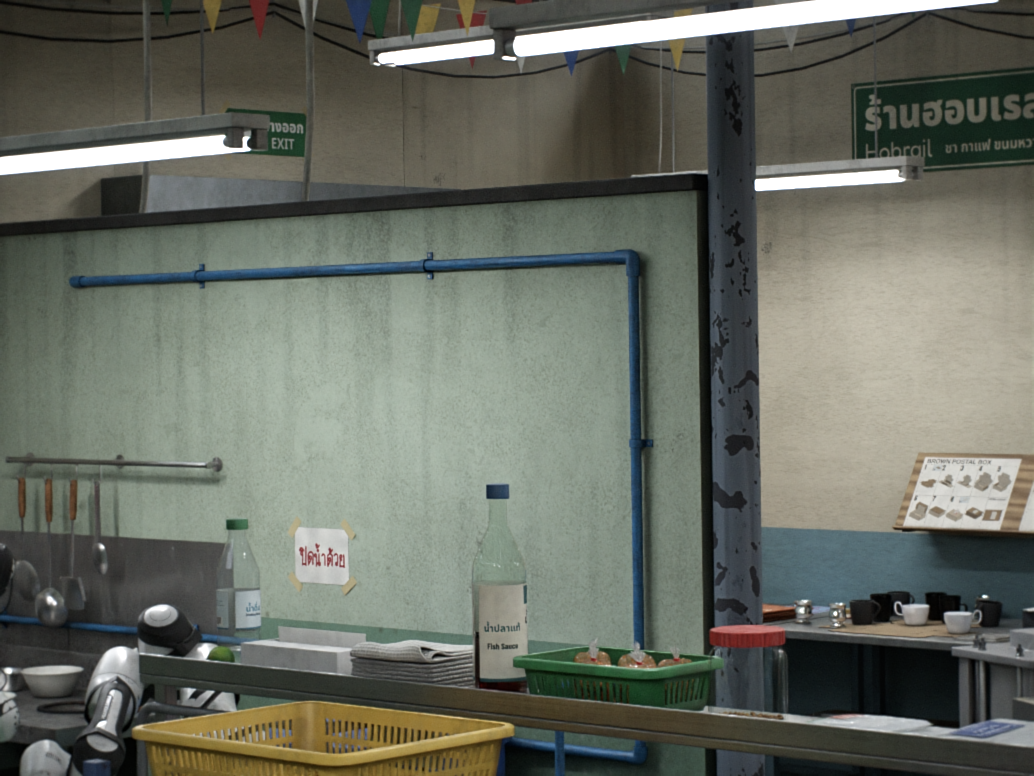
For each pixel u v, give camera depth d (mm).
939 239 9925
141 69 9061
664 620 6320
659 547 6325
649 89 10863
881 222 10101
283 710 3481
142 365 7617
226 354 7368
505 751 6681
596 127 10829
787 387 10421
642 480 6356
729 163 6172
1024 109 9660
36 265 7944
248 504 7320
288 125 9563
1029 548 9690
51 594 7779
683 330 6261
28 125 8706
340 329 7055
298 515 7183
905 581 10063
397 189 9639
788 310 10409
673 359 6283
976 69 9798
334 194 9405
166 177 8832
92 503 7787
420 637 6877
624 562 6401
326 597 7115
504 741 6365
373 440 6979
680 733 3228
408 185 10021
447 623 6810
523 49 4037
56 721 7071
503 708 3428
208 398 7424
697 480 6242
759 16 3728
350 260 7023
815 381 10329
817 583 10344
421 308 6848
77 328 7816
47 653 7908
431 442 6834
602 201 6422
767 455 10495
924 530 9778
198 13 9251
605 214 6417
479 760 3226
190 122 5869
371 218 6965
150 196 8781
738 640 3261
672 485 6294
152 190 8788
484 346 6699
